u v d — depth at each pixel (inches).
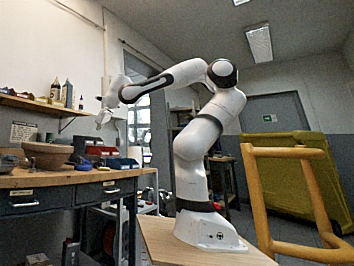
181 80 30.52
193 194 22.98
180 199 23.92
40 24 65.09
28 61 58.45
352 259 32.25
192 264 16.83
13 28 58.07
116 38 89.08
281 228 75.60
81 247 49.82
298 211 76.72
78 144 53.11
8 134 48.91
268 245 39.60
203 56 127.93
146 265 49.10
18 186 25.69
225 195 86.36
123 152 75.51
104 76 79.03
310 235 67.68
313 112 100.67
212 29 97.49
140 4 87.86
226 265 16.43
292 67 114.38
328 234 41.69
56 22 70.05
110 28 88.04
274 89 119.84
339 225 65.97
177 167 26.92
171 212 65.50
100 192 36.09
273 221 83.84
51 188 29.94
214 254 18.45
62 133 59.38
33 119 54.52
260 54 109.84
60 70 65.37
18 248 42.07
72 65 69.46
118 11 94.99
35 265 35.32
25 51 58.69
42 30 64.96
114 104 37.12
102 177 35.83
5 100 44.04
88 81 72.58
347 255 32.79
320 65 102.97
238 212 98.36
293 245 37.43
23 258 42.03
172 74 30.92
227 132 136.88
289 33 90.09
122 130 78.43
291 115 111.24
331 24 78.35
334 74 96.92
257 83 129.17
